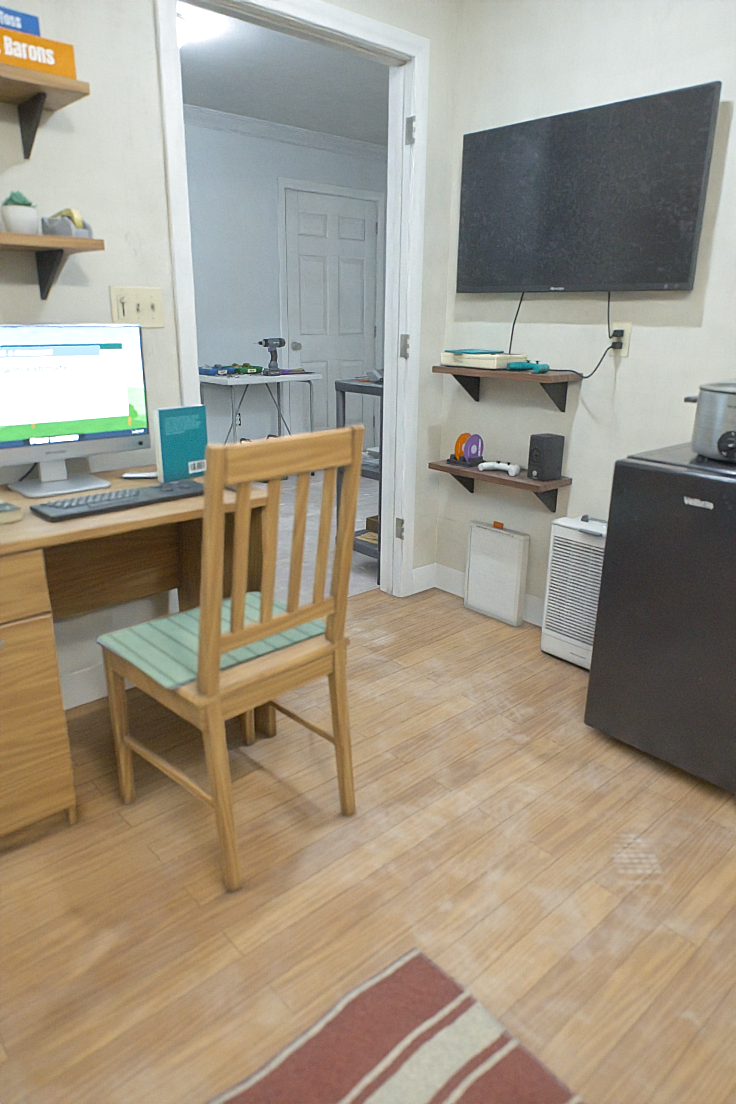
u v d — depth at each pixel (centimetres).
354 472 154.9
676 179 216.8
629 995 135.9
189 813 183.3
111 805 185.8
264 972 139.6
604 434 259.0
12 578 152.9
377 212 601.1
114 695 175.5
